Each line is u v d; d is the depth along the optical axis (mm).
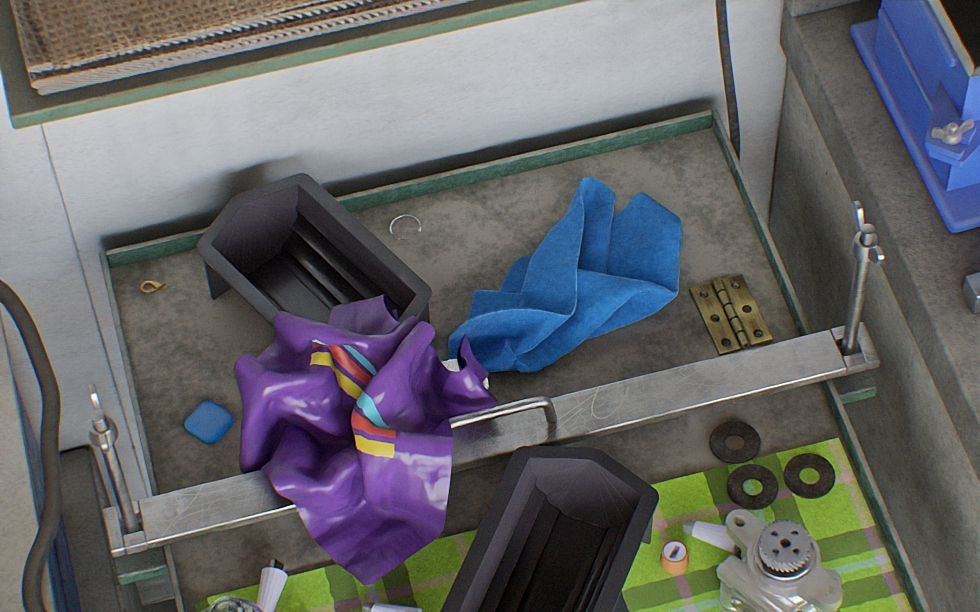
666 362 2144
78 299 2295
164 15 1571
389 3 1599
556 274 2168
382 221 2244
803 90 2215
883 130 2123
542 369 2144
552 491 2028
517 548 2001
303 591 2018
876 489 2038
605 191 2252
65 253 2234
